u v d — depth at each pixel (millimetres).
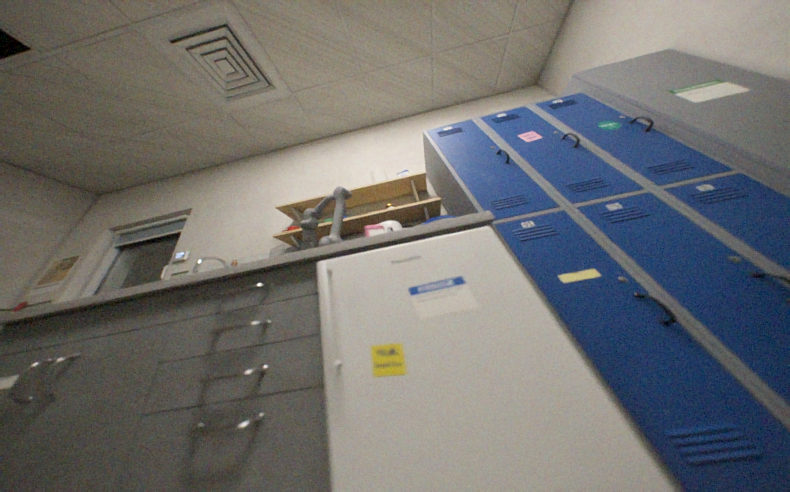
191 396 537
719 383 464
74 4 1119
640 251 640
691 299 554
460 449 375
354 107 1909
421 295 535
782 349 475
